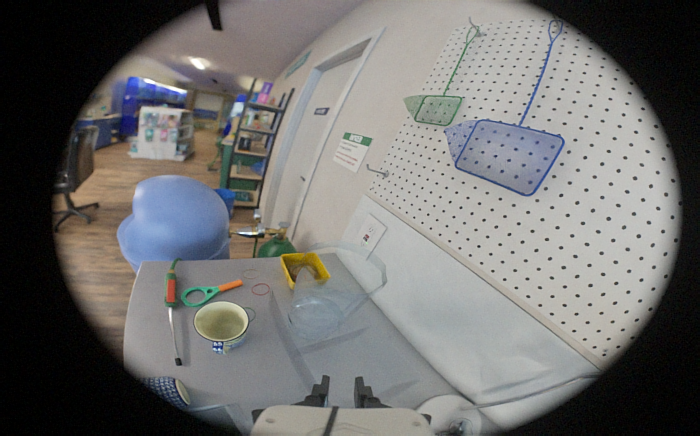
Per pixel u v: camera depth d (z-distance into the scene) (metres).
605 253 0.151
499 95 0.259
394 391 0.253
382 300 0.484
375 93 0.567
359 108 0.636
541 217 0.225
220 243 0.635
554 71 0.174
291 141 1.550
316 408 0.068
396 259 0.458
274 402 0.177
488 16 0.228
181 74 3.749
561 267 0.195
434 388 0.269
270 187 1.748
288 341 0.316
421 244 0.405
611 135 0.138
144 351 0.152
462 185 0.329
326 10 0.887
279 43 1.682
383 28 0.528
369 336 0.389
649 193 0.107
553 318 0.184
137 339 0.164
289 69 2.285
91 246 0.728
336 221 0.705
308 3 0.781
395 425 0.053
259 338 0.298
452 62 0.321
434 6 0.335
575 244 0.185
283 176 1.673
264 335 0.310
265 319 0.349
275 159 1.639
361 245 0.558
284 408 0.063
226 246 0.684
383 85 0.536
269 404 0.169
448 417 0.181
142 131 2.131
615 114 0.125
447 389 0.267
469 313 0.300
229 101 8.918
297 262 0.566
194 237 0.499
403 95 0.468
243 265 0.477
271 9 0.856
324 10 0.888
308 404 0.080
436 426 0.161
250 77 3.933
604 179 0.156
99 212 1.018
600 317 0.133
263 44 1.726
